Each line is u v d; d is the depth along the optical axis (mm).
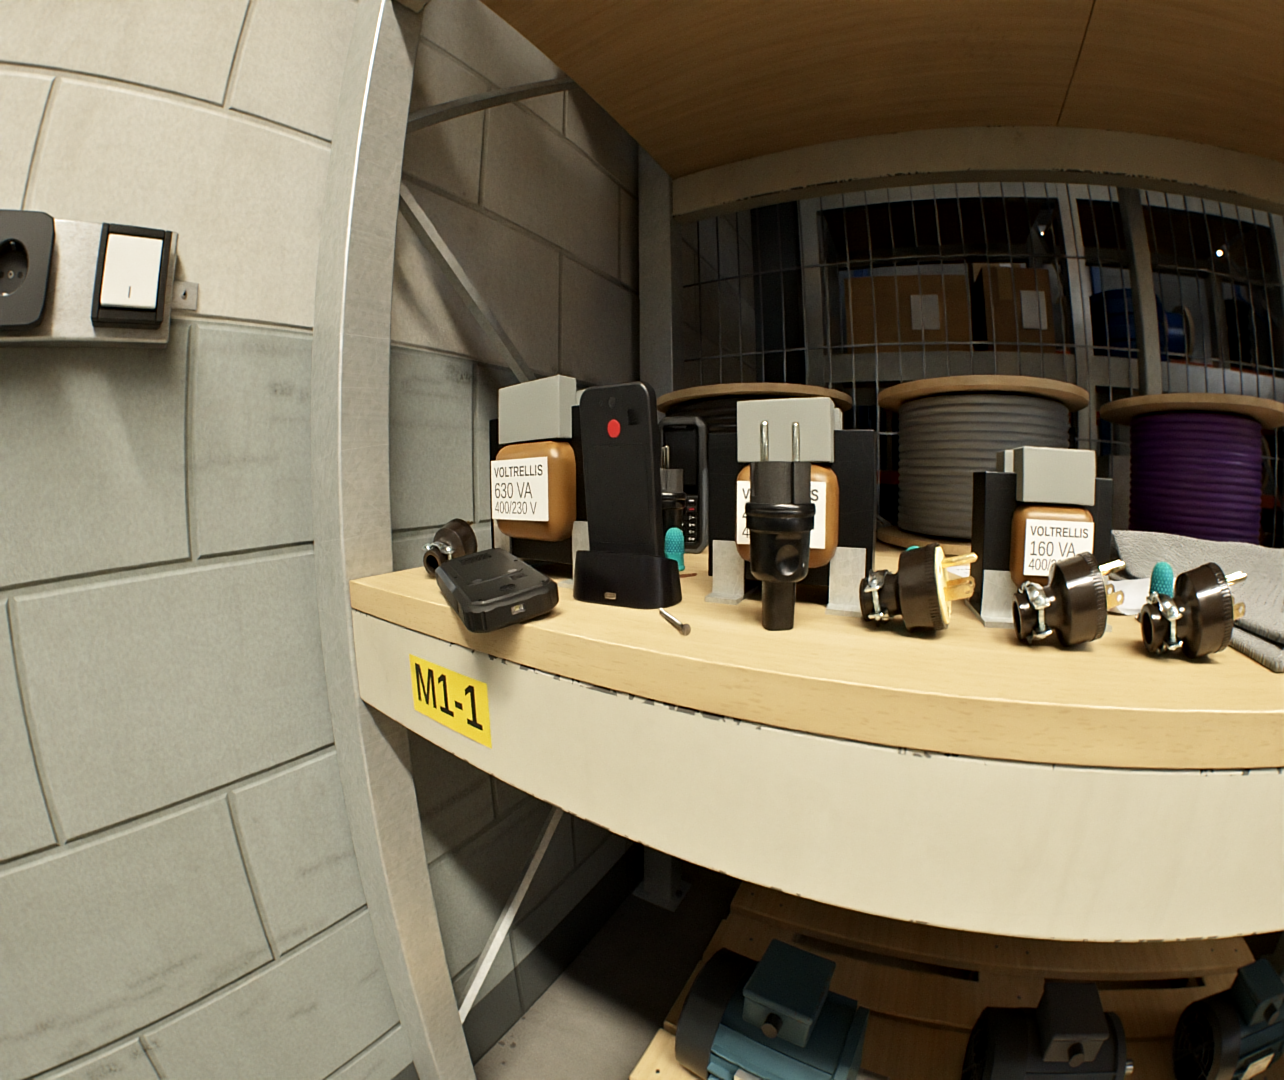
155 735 317
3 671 181
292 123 394
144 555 315
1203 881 104
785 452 311
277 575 445
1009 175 628
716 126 777
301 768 463
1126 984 524
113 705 280
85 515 260
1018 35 413
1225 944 369
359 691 434
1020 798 158
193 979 307
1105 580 222
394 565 582
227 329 375
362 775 443
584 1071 677
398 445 579
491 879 729
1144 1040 346
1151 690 138
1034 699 157
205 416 364
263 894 402
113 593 286
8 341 167
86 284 226
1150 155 451
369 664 414
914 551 247
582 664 273
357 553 432
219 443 380
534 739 301
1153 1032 341
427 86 545
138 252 252
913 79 573
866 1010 479
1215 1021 223
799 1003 462
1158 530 417
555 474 396
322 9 384
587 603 345
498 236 700
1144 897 122
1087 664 178
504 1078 648
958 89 562
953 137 657
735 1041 492
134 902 268
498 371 724
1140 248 558
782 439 312
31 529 211
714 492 354
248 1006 357
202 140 309
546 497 395
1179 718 117
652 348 1010
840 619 290
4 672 182
